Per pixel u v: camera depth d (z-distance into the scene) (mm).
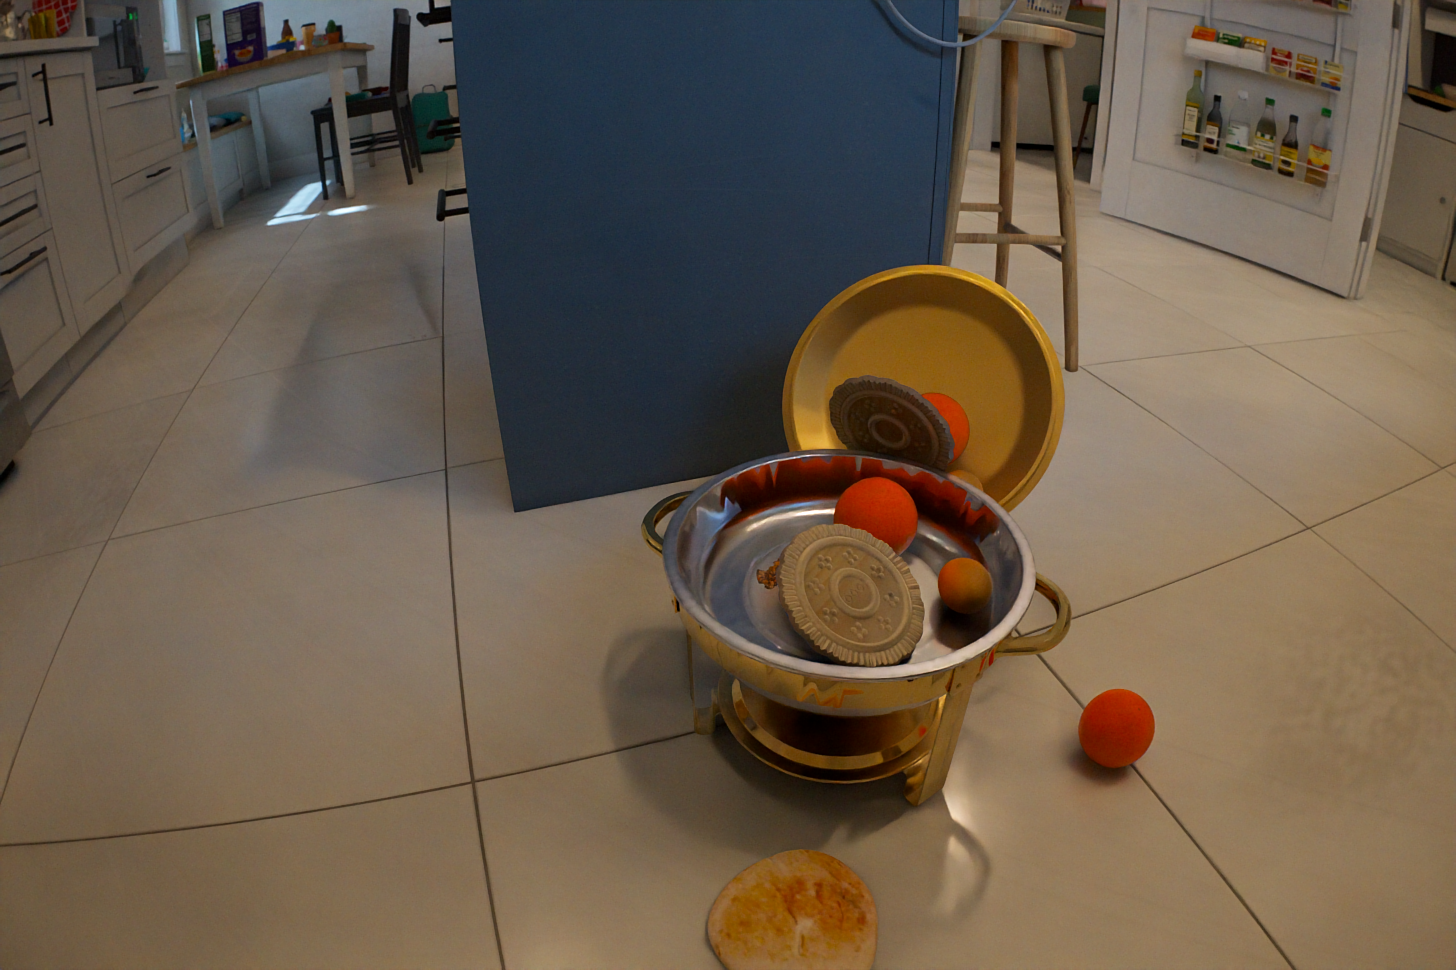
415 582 940
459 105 768
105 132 1660
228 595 909
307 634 854
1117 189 2680
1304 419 1321
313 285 2076
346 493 1114
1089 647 828
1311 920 509
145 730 706
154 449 1259
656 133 859
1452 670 730
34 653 787
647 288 960
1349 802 605
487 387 1409
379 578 946
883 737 680
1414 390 1491
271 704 758
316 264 2281
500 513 1064
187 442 1275
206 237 2968
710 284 984
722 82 849
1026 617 875
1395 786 608
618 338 983
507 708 770
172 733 708
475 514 1063
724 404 1084
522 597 917
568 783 694
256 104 3696
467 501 1090
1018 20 3837
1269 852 578
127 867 559
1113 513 1049
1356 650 784
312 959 520
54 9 1235
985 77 3849
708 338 1023
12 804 586
